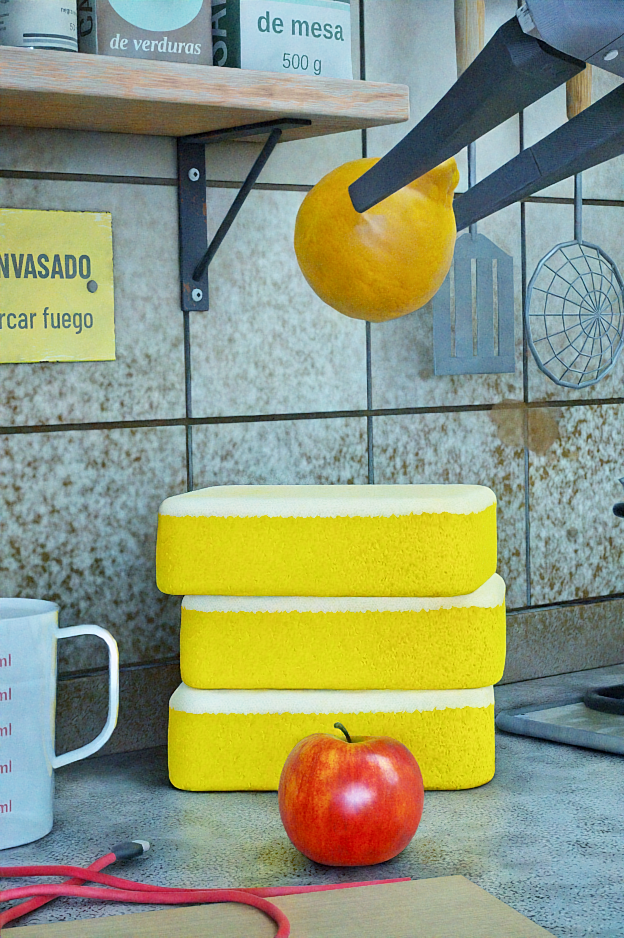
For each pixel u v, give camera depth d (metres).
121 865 0.892
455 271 1.254
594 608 1.406
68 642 1.130
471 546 1.019
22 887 0.825
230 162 1.193
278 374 1.222
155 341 1.161
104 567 1.144
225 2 1.095
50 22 1.010
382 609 1.033
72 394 1.125
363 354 1.267
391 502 1.015
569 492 1.398
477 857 0.892
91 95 0.976
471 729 1.027
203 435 1.187
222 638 1.046
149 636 1.167
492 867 0.874
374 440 1.276
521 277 1.360
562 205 1.383
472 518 1.020
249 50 1.091
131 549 1.156
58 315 1.113
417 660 1.033
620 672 1.392
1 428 1.101
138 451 1.157
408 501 1.014
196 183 1.171
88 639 1.139
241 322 1.202
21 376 1.103
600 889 0.835
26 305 1.100
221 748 1.032
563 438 1.393
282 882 0.857
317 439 1.245
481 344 1.271
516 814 0.973
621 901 0.816
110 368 1.141
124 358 1.147
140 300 1.153
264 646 1.043
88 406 1.132
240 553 1.032
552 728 1.146
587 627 1.402
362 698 1.028
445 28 1.305
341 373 1.256
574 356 1.397
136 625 1.160
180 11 1.082
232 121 1.093
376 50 1.266
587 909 0.806
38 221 1.103
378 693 1.031
